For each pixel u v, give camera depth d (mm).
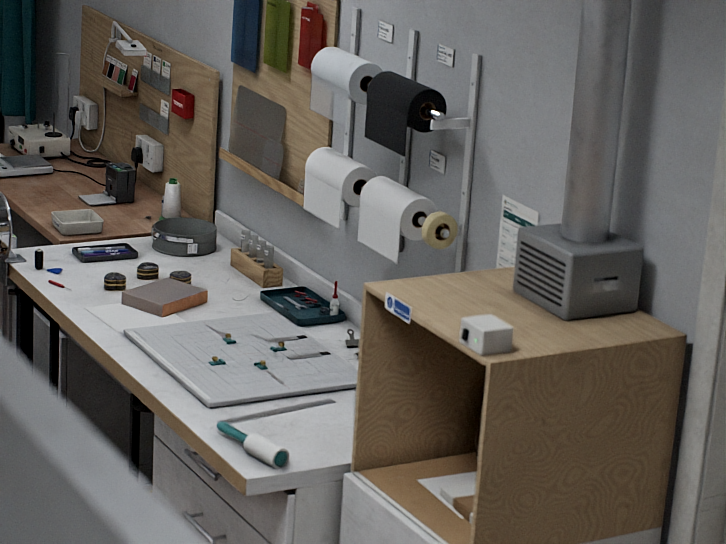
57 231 5596
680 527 3878
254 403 4425
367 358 4019
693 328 3811
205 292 5065
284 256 5315
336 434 4283
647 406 3797
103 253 5372
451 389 4152
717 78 3671
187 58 5763
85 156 6427
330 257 5153
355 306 4978
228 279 5278
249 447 4118
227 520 4382
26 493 1540
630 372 3747
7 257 5242
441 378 4130
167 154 5962
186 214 5850
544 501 3738
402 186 4594
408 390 4096
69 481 1442
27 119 6905
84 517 1421
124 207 5878
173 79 5869
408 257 4786
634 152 3929
